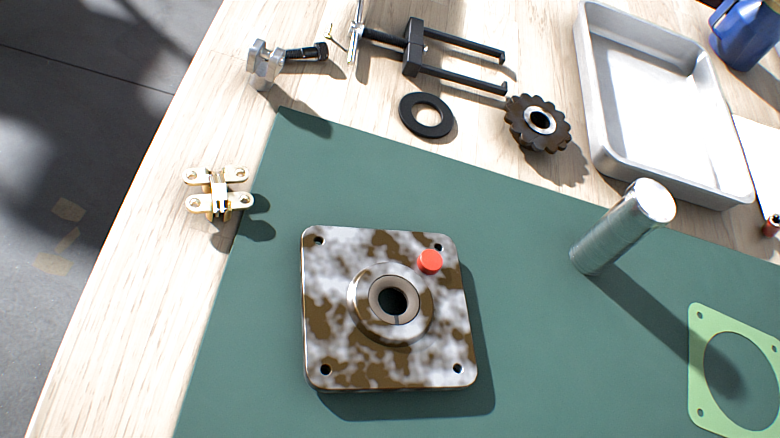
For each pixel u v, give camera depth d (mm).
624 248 435
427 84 539
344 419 353
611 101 607
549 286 454
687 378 447
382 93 516
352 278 391
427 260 407
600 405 412
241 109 460
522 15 649
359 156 466
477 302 427
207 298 371
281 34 518
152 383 333
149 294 360
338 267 392
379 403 365
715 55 749
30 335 1130
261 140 450
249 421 336
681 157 595
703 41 758
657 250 512
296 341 371
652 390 432
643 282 487
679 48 682
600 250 446
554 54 627
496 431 378
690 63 688
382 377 361
